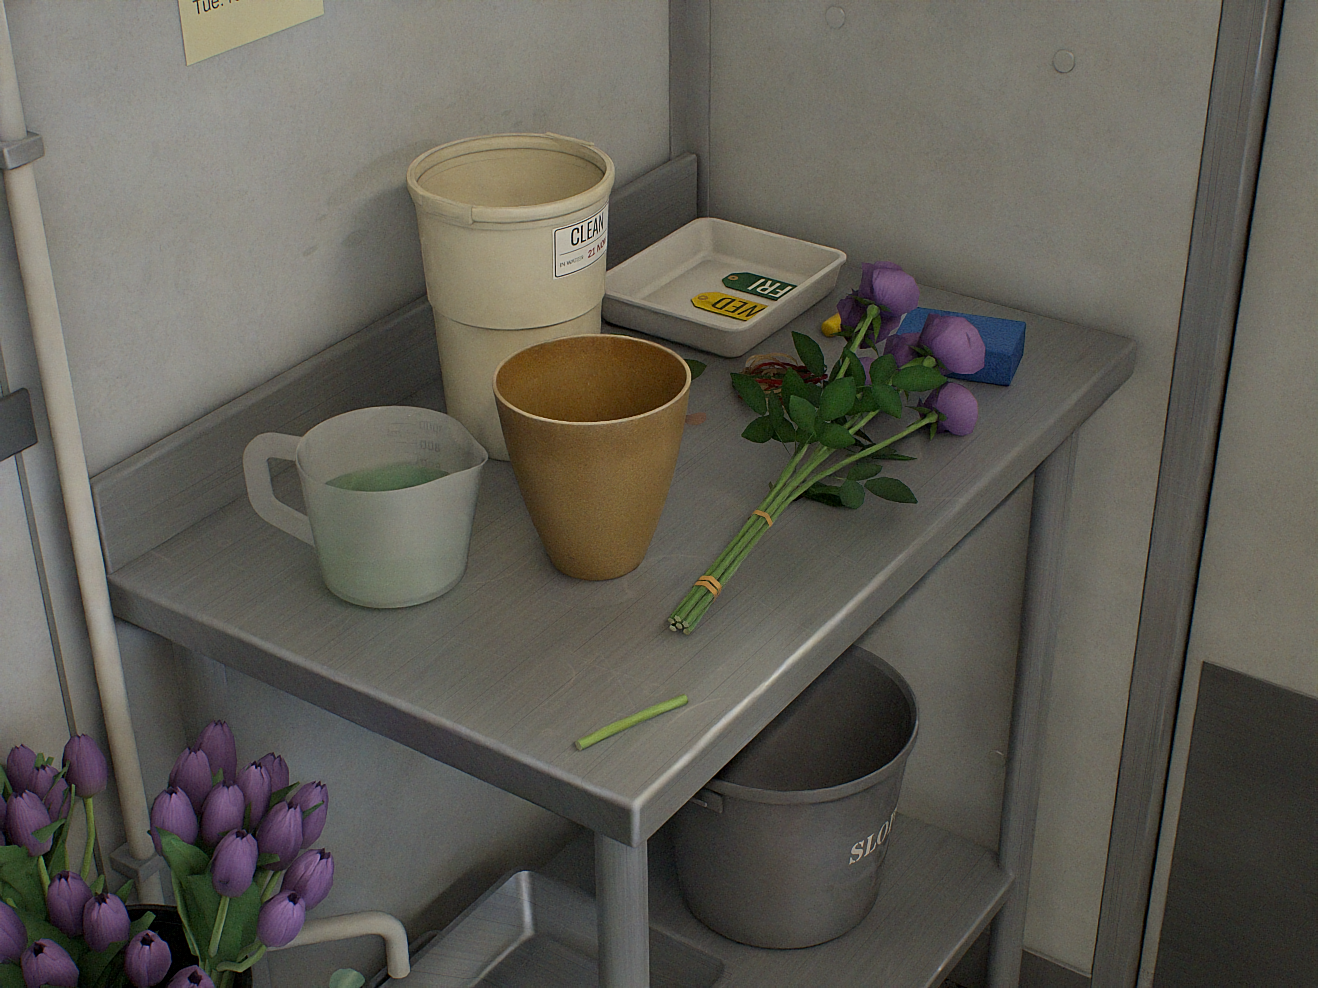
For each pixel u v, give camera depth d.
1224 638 2.042
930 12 1.898
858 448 1.738
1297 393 1.880
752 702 1.433
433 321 1.822
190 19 1.504
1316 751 2.034
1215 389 1.907
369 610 1.530
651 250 2.005
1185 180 1.824
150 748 1.699
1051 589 2.021
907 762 2.333
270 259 1.651
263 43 1.575
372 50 1.682
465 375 1.687
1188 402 1.917
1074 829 2.232
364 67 1.679
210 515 1.651
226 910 1.447
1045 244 1.935
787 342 1.914
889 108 1.969
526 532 1.624
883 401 1.666
